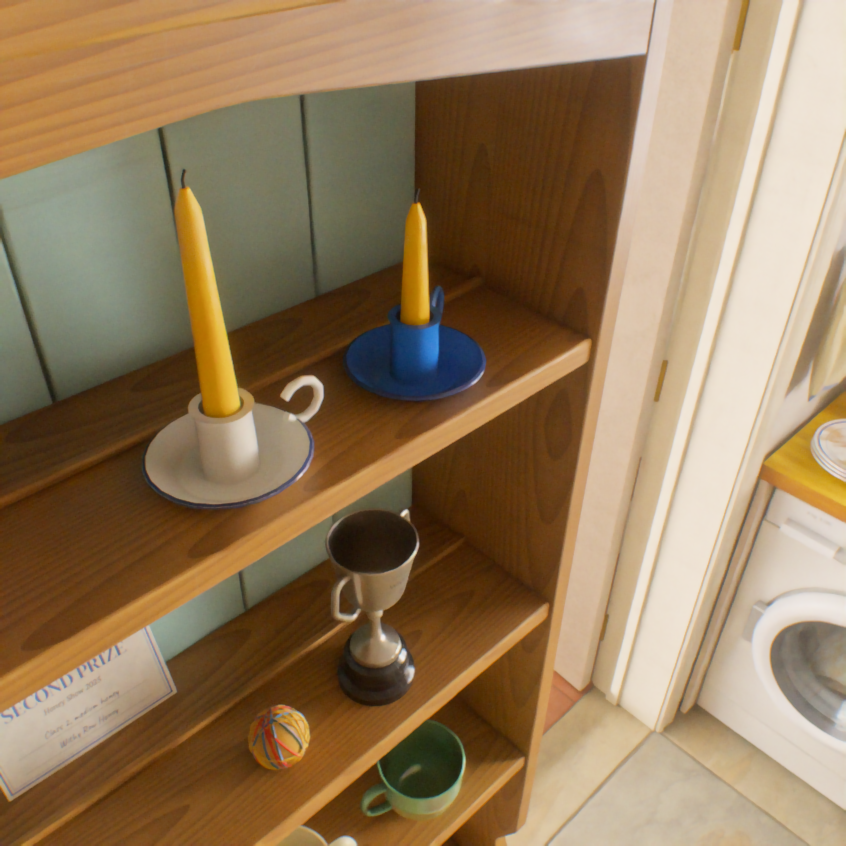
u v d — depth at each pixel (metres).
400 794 0.789
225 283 0.560
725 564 1.881
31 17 0.227
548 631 0.767
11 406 0.493
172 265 0.526
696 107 1.367
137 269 0.510
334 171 0.582
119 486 0.449
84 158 0.457
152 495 0.443
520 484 0.705
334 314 0.599
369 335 0.551
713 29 1.291
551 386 0.627
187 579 0.401
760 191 1.399
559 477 0.664
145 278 0.517
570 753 2.189
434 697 0.667
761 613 1.941
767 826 2.027
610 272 0.543
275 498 0.441
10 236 0.448
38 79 0.249
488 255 0.618
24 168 0.259
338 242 0.614
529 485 0.697
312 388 0.524
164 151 0.492
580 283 0.564
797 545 1.822
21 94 0.248
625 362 1.706
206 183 0.516
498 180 0.580
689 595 1.923
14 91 0.246
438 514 0.824
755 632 1.965
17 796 0.596
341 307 0.608
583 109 0.506
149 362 0.547
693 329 1.612
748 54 1.317
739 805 2.072
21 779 0.596
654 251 1.544
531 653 0.804
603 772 2.146
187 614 0.686
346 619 0.590
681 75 1.364
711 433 1.684
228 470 0.440
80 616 0.378
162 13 0.252
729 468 1.687
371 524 0.623
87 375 0.520
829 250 1.403
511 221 0.587
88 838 0.573
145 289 0.520
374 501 0.800
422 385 0.522
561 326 0.587
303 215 0.580
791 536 1.788
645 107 0.483
